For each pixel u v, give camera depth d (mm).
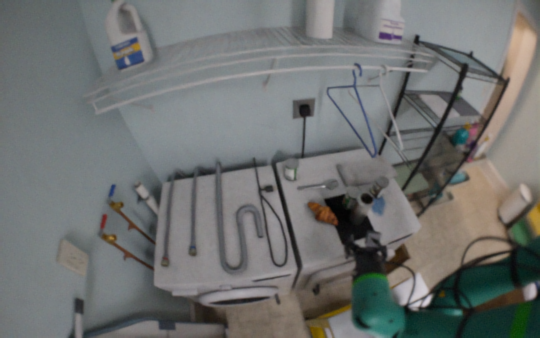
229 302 1102
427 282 1306
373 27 562
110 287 536
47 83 351
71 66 458
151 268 822
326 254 783
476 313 213
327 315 1107
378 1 485
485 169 1968
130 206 836
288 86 944
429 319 303
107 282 530
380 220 863
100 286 485
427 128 1293
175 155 1112
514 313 120
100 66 640
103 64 640
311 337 1162
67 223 422
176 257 783
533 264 155
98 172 635
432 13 686
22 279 184
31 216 280
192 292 759
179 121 961
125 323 475
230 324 1242
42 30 264
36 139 326
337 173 1055
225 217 913
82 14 442
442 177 1549
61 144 438
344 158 1123
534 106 997
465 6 616
